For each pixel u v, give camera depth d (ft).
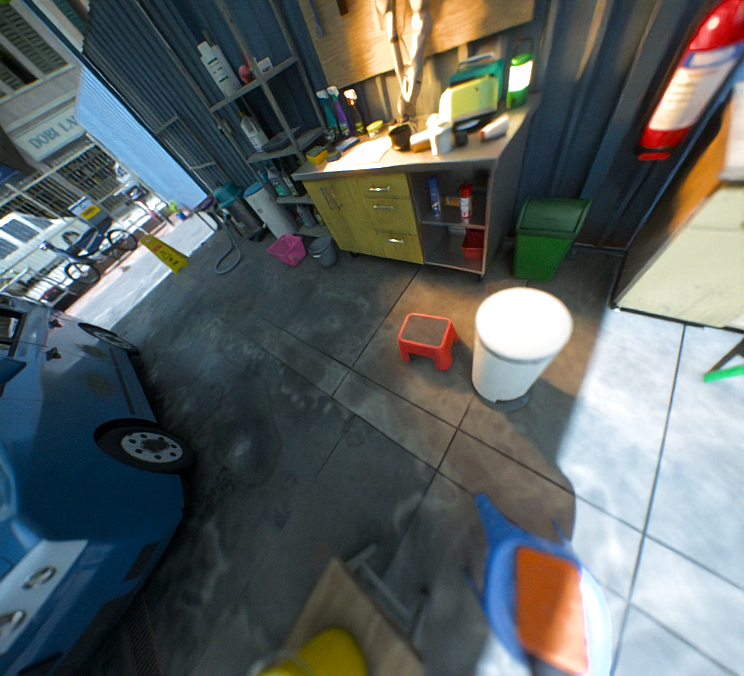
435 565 3.132
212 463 5.235
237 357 6.871
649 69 2.507
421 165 3.378
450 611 2.853
